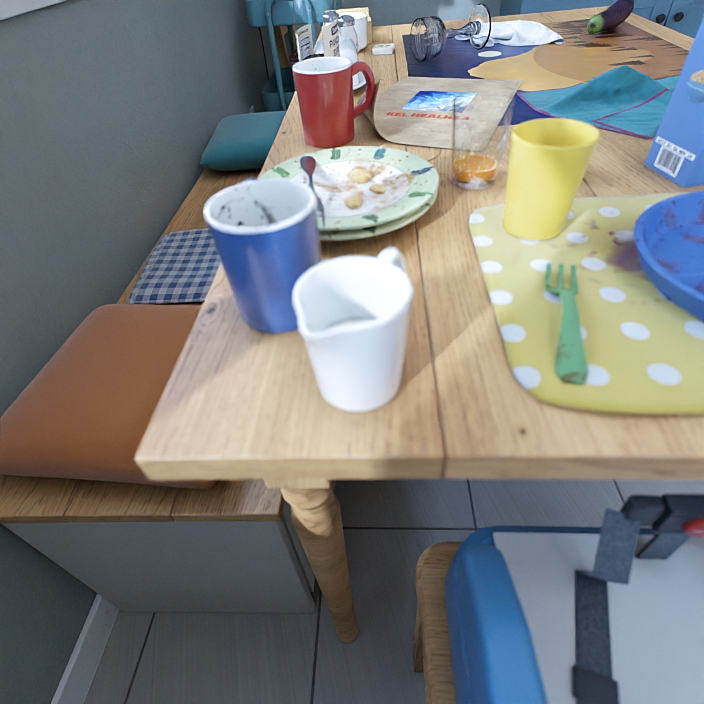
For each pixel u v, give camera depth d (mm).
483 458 276
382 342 258
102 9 938
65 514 582
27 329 716
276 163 625
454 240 453
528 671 290
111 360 652
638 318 350
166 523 624
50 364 663
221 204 344
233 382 332
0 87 683
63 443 564
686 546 421
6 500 603
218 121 1572
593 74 811
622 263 403
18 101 715
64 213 804
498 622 312
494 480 1072
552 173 384
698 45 455
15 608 688
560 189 395
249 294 342
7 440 575
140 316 724
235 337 368
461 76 865
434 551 527
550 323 351
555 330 345
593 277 390
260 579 767
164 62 1194
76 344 686
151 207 1101
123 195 985
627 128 621
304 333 243
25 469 573
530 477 289
